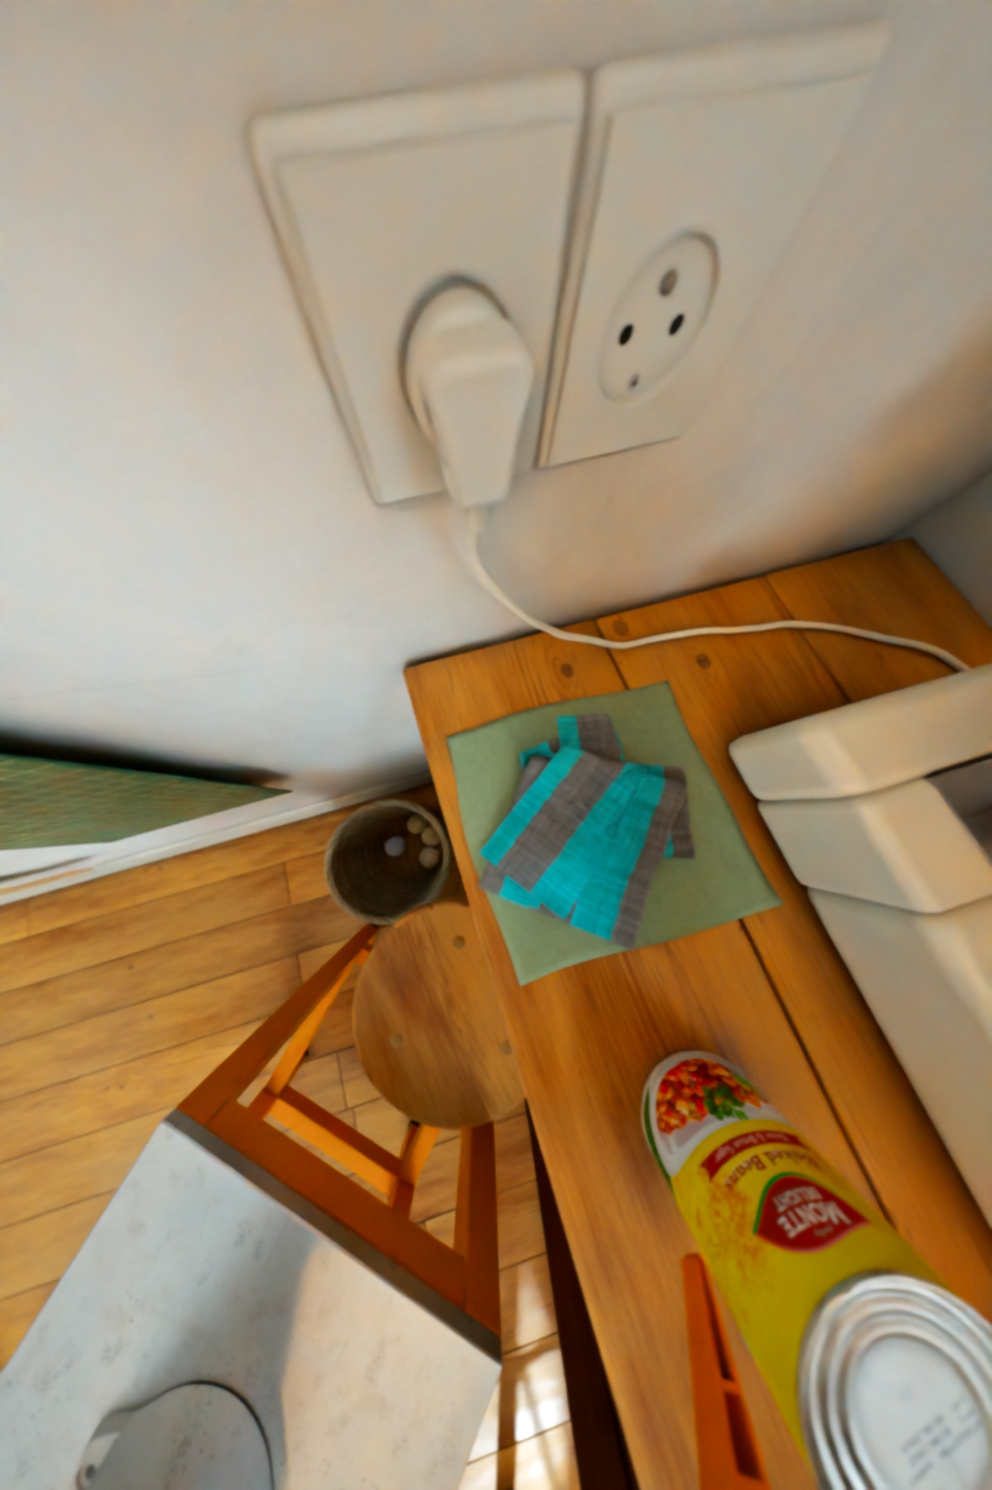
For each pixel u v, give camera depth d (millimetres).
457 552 185
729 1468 102
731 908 222
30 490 109
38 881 651
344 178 68
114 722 250
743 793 243
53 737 247
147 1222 296
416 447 120
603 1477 291
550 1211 486
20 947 888
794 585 292
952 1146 175
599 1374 342
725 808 240
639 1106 195
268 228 77
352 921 896
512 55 66
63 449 102
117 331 84
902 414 180
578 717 258
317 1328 277
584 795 230
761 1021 206
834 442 186
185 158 67
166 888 923
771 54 70
